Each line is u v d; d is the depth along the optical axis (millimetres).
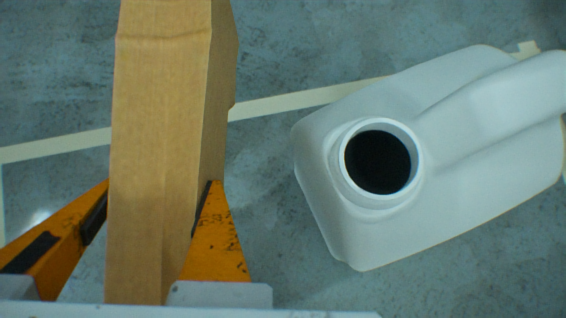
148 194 151
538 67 169
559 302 367
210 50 158
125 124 152
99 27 449
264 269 388
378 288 379
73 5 456
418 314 372
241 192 403
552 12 424
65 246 121
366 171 397
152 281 144
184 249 139
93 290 392
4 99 438
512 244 380
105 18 450
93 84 435
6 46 450
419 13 431
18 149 425
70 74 439
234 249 118
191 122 152
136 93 157
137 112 156
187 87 158
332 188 188
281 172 405
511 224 383
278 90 422
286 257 389
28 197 414
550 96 166
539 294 370
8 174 420
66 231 124
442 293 375
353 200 180
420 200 189
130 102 155
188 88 157
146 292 142
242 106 421
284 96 420
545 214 383
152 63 163
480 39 422
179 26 167
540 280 372
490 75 171
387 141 404
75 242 127
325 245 389
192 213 140
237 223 398
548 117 170
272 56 430
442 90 223
